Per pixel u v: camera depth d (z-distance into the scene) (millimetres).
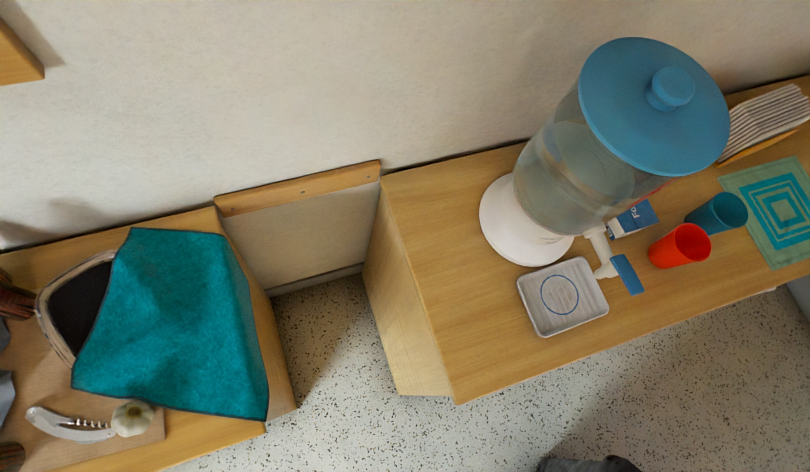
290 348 1464
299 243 1123
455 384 761
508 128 888
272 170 745
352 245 1283
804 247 955
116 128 534
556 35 646
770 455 1573
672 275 889
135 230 727
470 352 783
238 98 554
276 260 1189
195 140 604
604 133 500
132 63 454
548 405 1521
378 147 789
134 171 624
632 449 1513
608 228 893
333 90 600
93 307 659
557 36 649
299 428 1390
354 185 865
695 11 706
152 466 627
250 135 634
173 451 637
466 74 665
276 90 563
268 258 1153
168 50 454
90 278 672
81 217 690
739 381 1647
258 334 954
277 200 818
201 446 643
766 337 1722
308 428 1394
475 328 798
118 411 609
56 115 486
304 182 790
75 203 651
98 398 641
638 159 494
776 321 1751
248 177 741
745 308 1751
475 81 691
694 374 1632
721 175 988
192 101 533
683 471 1513
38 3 370
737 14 758
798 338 1740
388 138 770
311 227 1046
